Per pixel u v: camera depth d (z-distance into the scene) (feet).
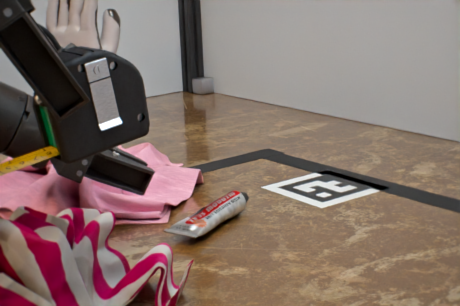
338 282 2.185
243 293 2.143
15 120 2.316
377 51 3.833
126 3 4.682
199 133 3.913
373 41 3.842
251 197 2.925
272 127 3.970
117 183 2.461
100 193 2.777
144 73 4.828
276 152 3.508
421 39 3.617
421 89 3.665
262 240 2.509
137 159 2.588
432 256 2.330
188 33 4.854
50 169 2.984
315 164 3.302
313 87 4.222
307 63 4.227
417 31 3.627
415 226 2.570
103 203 2.775
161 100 4.753
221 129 3.974
